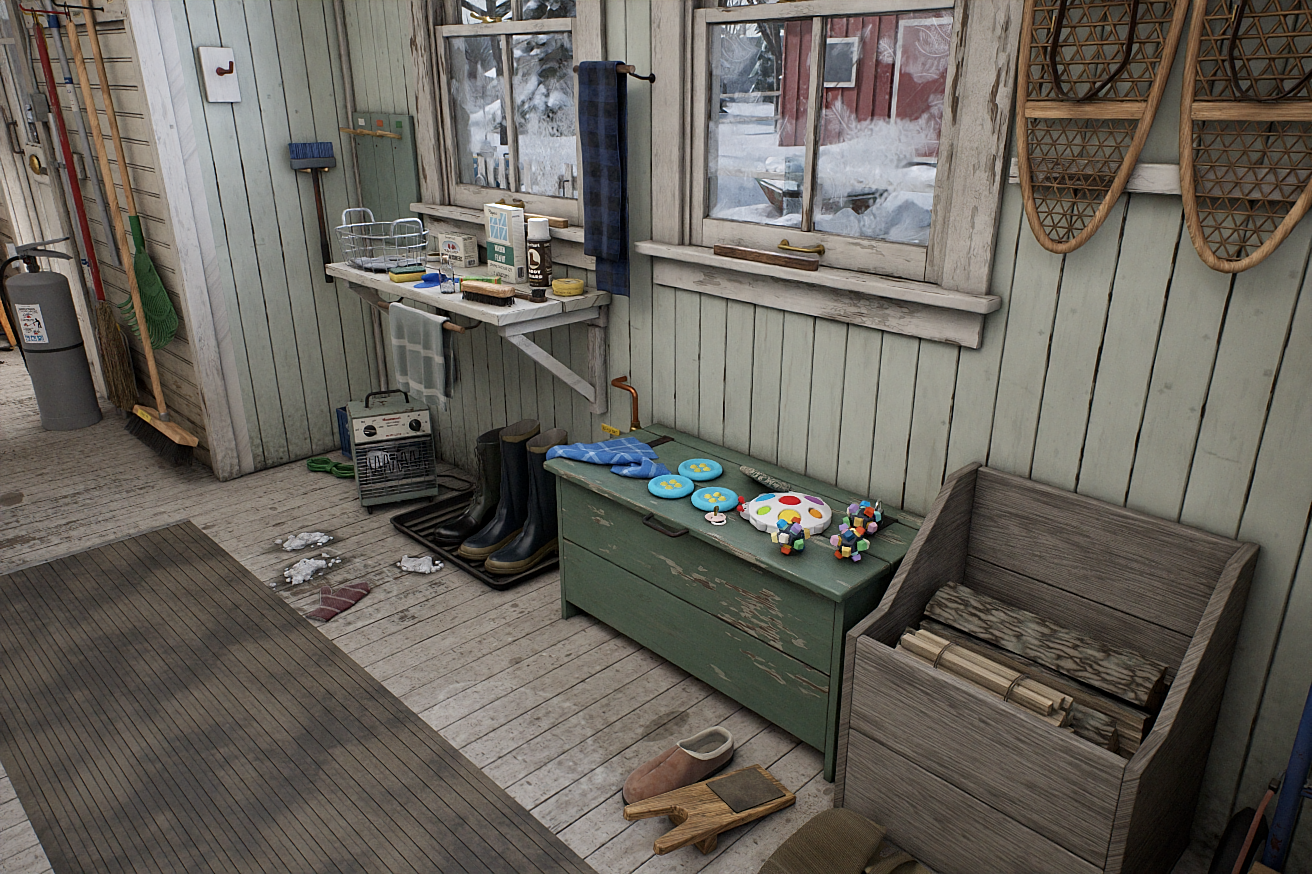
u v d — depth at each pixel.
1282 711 1.606
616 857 1.726
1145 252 1.573
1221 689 1.636
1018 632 1.702
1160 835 1.579
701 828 1.708
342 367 3.557
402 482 3.121
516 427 2.824
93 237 3.747
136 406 3.475
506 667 2.279
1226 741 1.686
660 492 2.102
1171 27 1.429
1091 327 1.666
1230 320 1.510
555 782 1.908
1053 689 1.627
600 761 1.966
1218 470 1.579
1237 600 1.537
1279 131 1.368
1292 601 1.551
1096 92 1.514
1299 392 1.469
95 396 3.906
